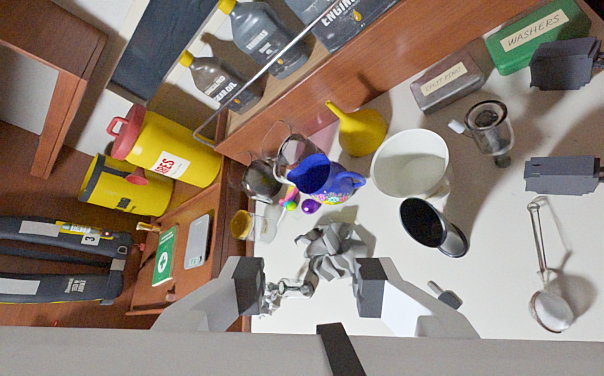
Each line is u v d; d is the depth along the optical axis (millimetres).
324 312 557
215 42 722
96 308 1043
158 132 771
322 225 585
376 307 94
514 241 377
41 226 950
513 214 387
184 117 985
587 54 323
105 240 1084
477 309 382
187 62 651
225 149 818
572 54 334
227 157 884
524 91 427
